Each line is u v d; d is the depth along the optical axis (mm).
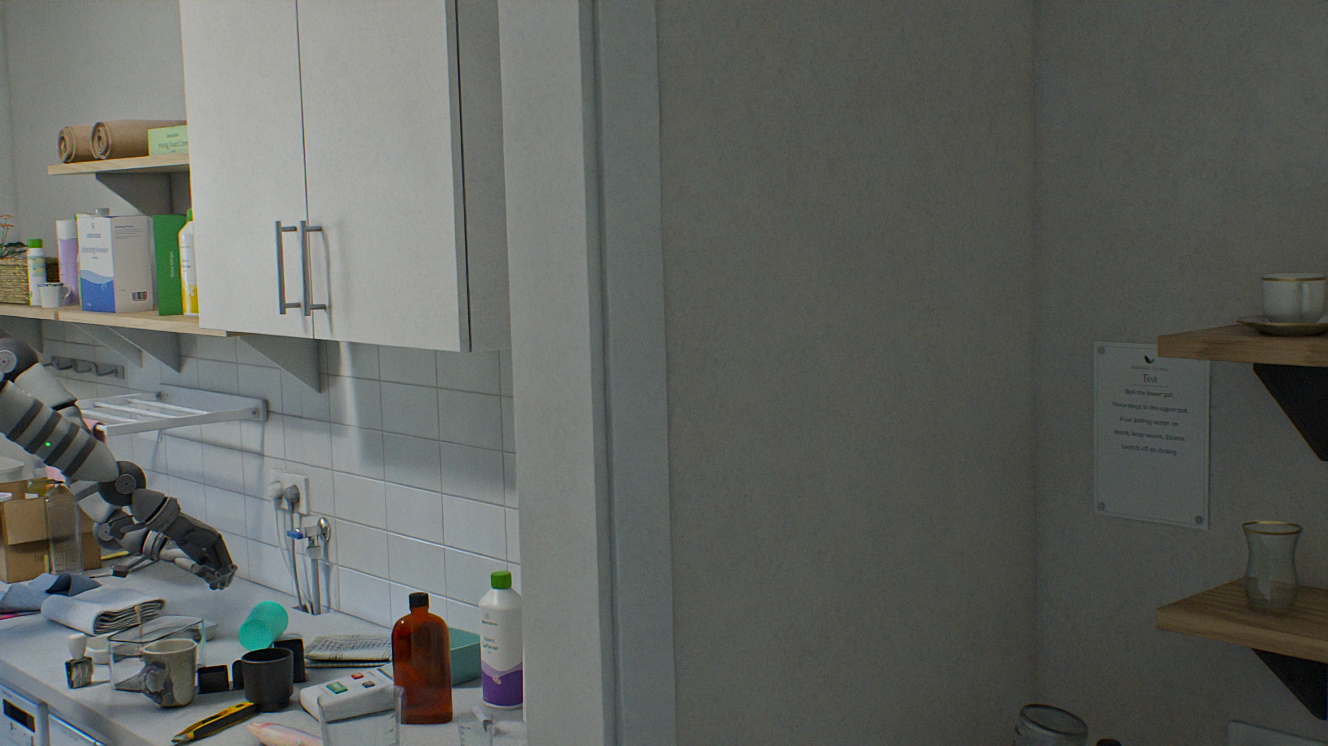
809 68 1639
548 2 1460
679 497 1550
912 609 1808
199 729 2508
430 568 3000
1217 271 1752
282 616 3061
